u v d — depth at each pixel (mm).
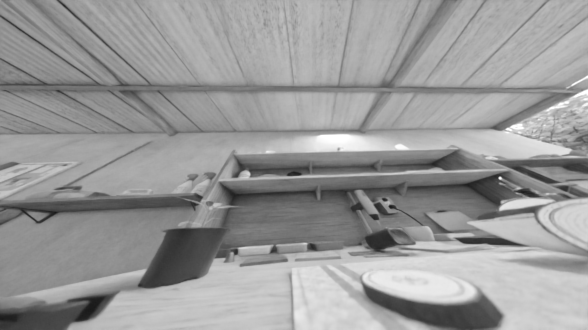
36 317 75
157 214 661
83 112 1248
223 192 625
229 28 791
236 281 152
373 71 1056
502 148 1302
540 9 792
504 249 240
